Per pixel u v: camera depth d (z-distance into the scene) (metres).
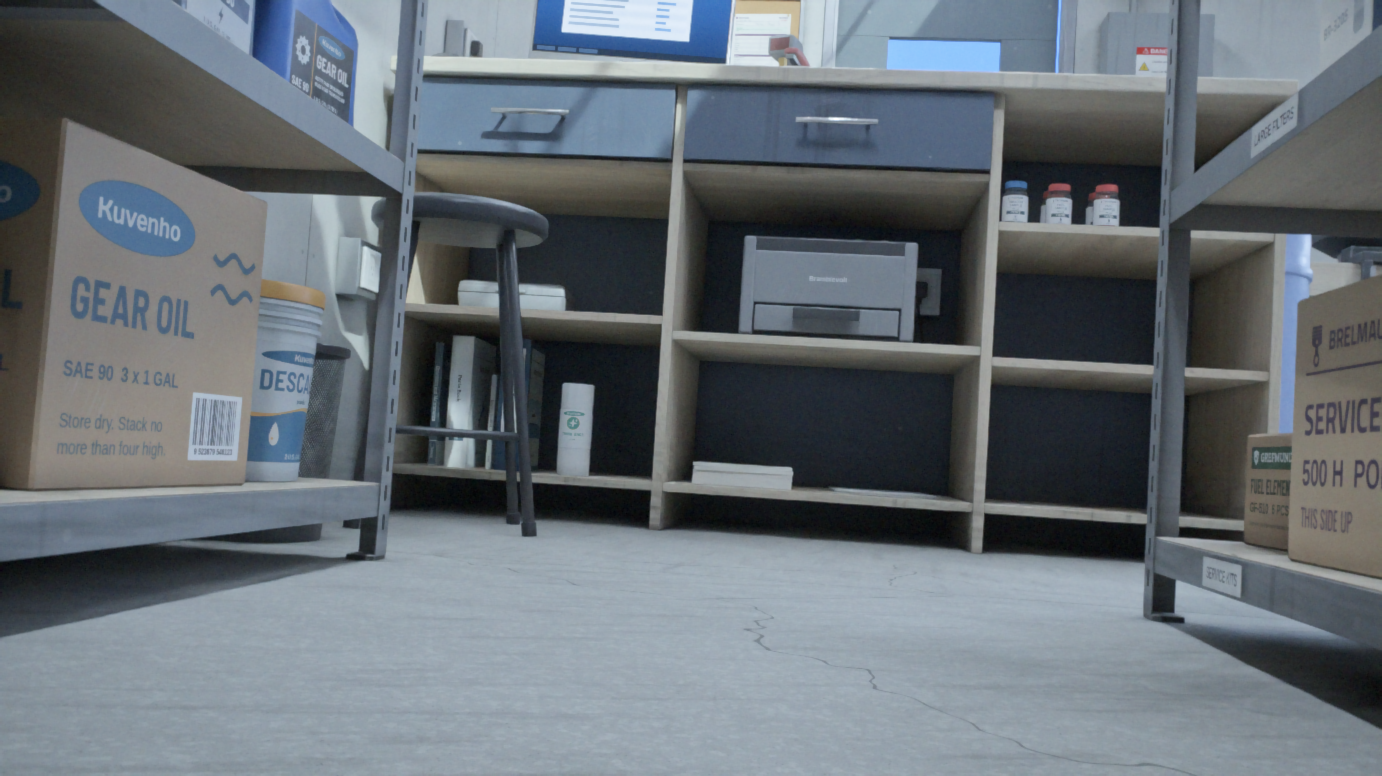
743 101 2.590
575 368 3.188
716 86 2.599
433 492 3.058
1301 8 4.367
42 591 1.143
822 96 2.572
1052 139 2.872
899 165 2.545
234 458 1.308
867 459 3.089
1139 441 3.017
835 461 3.098
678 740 0.714
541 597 1.335
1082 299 3.053
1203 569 1.282
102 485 1.094
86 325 1.062
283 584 1.306
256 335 1.339
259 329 1.435
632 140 2.613
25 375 1.012
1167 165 1.527
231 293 1.285
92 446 1.078
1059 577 2.037
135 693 0.746
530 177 2.790
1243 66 4.378
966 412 2.736
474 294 2.851
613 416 3.169
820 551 2.277
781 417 3.120
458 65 2.646
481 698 0.795
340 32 1.510
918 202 2.791
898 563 2.114
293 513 1.352
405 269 1.647
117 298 1.101
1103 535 3.014
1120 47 4.314
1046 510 2.494
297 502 1.360
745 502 3.118
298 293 1.466
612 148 2.616
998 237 2.618
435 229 2.302
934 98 2.545
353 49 1.545
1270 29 4.375
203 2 1.195
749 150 2.583
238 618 1.058
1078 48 4.447
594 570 1.663
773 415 3.123
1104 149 2.930
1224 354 2.753
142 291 1.136
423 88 2.672
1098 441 3.028
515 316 2.235
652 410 3.159
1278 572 1.080
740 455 3.126
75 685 0.757
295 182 1.678
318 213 2.410
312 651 0.924
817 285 2.631
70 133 1.028
